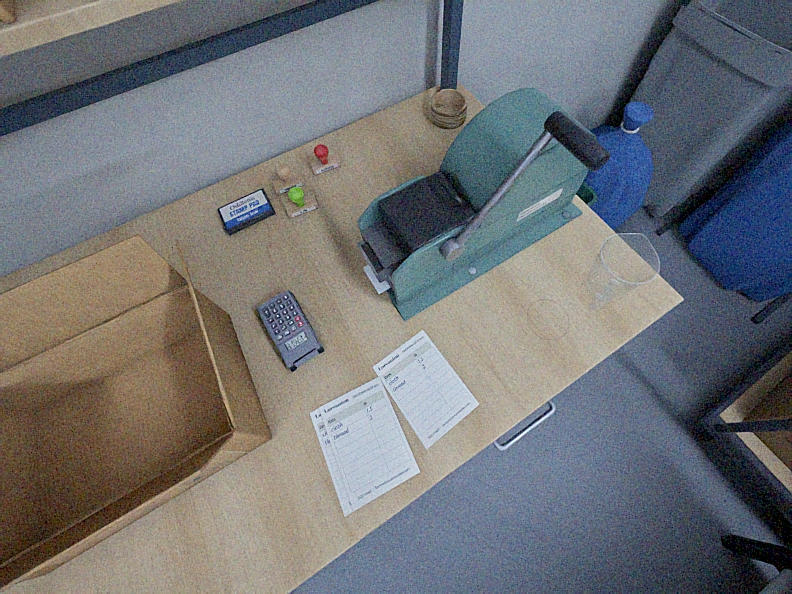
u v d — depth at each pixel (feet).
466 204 2.005
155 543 1.781
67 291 1.652
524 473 4.286
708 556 3.876
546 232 2.538
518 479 4.259
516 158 1.866
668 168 5.162
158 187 2.720
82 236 2.688
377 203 2.099
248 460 1.940
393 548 3.987
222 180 2.873
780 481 3.736
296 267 2.484
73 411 2.070
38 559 1.187
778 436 3.693
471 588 3.809
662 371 4.786
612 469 4.279
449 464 1.905
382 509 1.820
